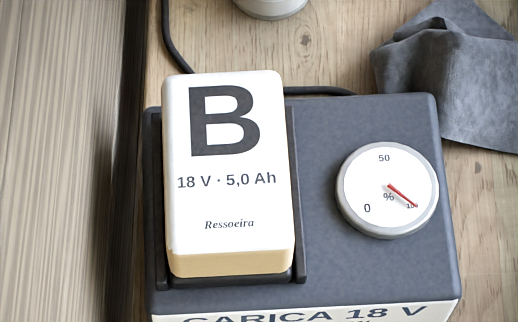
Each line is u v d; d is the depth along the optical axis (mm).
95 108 660
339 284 642
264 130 612
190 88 623
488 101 728
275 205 594
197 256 591
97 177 673
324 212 660
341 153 675
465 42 701
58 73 530
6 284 421
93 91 650
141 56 937
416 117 683
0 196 409
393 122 682
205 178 601
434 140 677
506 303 697
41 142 489
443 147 741
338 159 673
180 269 608
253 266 609
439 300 640
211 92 622
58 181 534
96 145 666
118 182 783
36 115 476
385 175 659
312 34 778
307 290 641
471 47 704
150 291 644
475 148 740
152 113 673
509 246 712
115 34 753
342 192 656
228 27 782
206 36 780
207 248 588
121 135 797
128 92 840
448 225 655
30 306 469
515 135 733
